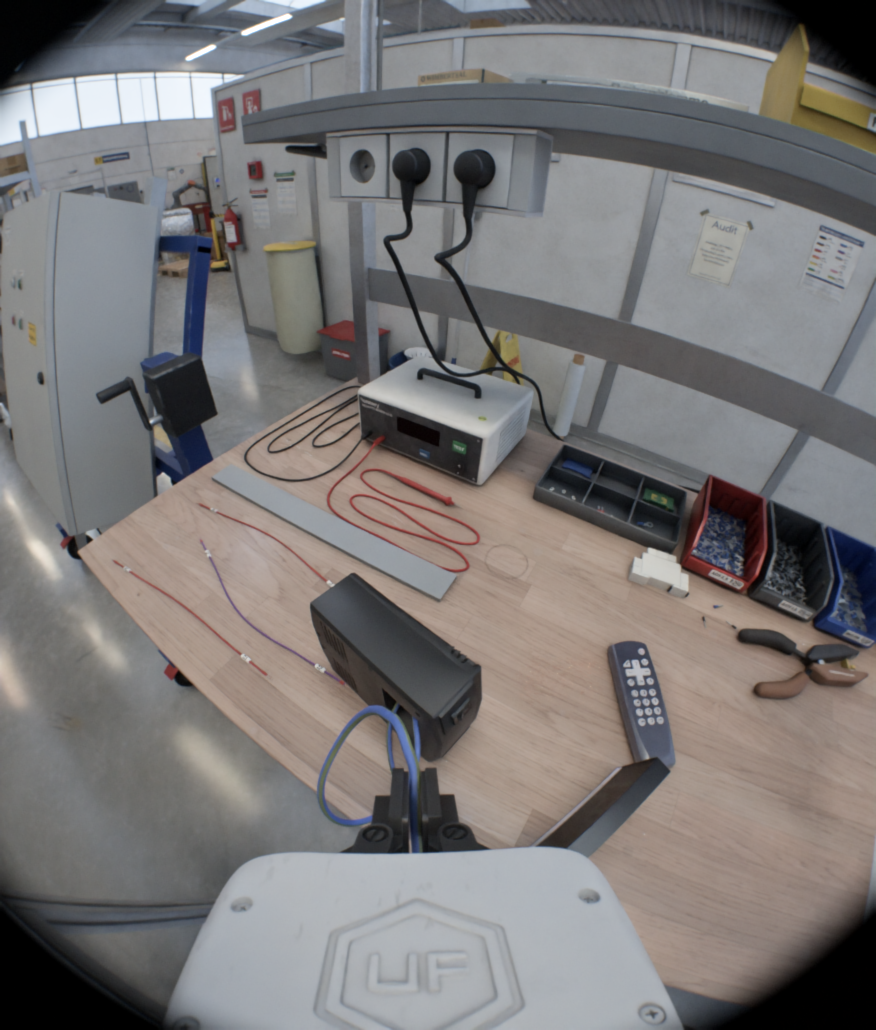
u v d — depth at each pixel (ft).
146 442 3.200
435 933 0.218
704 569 1.797
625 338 1.990
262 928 0.207
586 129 0.916
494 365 7.845
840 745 1.186
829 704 1.325
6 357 2.966
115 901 1.321
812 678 1.416
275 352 10.579
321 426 2.664
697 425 6.701
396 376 2.460
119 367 2.741
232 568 1.770
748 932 0.765
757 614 1.688
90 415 2.675
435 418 2.136
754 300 5.114
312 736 1.268
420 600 1.712
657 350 1.934
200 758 3.443
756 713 1.333
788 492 6.329
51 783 2.918
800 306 4.767
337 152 1.341
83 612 4.471
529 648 1.564
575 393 7.193
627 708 1.316
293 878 0.265
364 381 3.124
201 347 2.932
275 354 10.476
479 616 1.667
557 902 0.242
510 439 2.363
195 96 24.177
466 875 0.278
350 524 1.984
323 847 2.996
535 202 1.191
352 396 2.982
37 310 2.167
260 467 2.317
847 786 1.058
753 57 3.175
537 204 1.210
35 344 2.308
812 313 4.714
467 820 1.099
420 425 2.204
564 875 0.273
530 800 1.146
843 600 1.660
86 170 20.783
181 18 18.926
